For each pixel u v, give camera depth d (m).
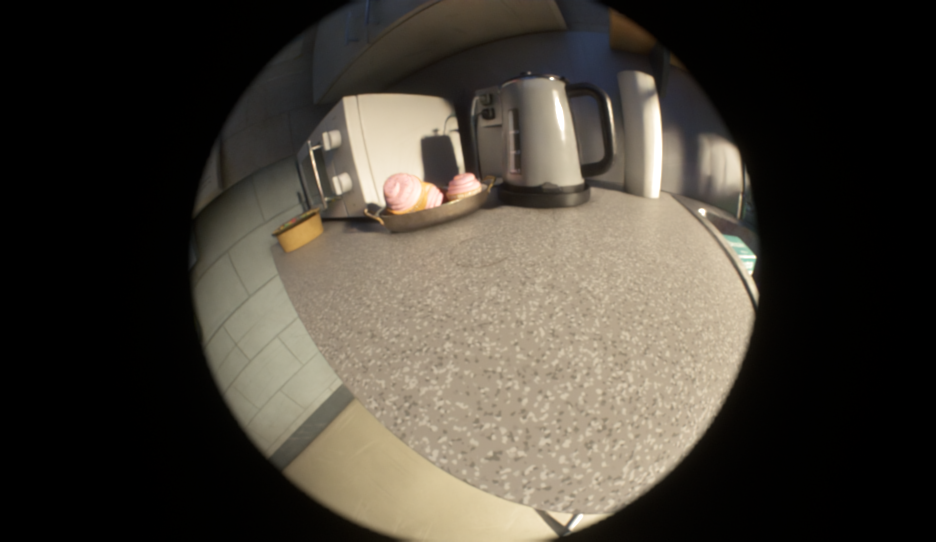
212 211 0.229
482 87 0.469
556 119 0.243
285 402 0.499
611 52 0.232
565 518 0.238
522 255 0.194
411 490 0.448
